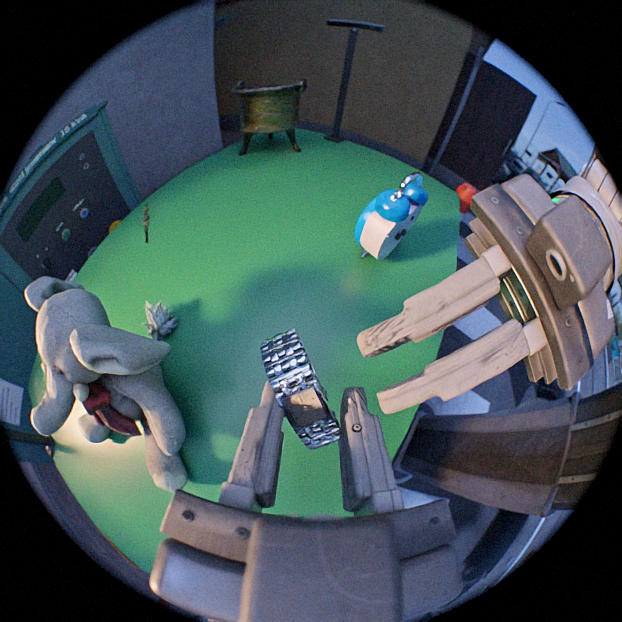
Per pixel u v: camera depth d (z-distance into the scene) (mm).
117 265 301
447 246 389
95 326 95
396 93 1083
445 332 1153
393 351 280
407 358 277
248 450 72
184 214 365
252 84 1486
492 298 1328
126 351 96
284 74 1276
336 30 565
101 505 97
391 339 86
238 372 251
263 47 904
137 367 102
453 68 502
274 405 100
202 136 1120
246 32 640
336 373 262
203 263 315
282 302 297
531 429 198
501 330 60
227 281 304
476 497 222
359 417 96
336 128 534
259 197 394
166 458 163
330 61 987
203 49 396
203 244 332
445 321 75
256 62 1140
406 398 76
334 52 862
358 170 483
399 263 348
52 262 252
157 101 561
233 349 263
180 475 159
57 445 112
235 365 255
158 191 407
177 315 274
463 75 636
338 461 214
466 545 442
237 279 307
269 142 539
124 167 356
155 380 174
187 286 295
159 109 629
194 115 900
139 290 284
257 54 1015
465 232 1647
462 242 1561
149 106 546
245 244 336
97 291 273
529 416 224
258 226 356
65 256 299
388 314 304
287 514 176
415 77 819
